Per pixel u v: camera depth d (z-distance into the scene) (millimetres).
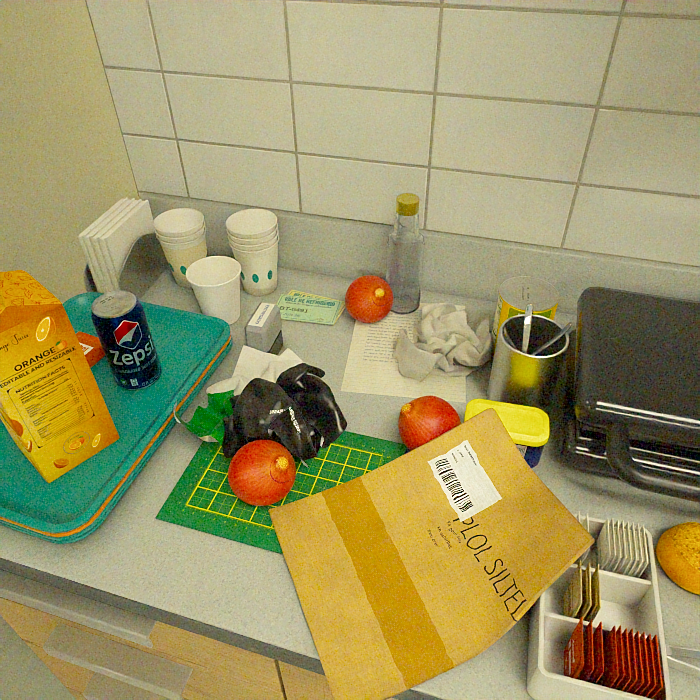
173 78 861
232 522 639
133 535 633
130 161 979
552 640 536
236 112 866
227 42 804
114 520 647
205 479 682
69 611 634
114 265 887
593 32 672
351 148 849
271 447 624
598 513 642
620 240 819
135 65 866
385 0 714
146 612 589
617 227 808
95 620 626
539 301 760
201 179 960
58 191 1078
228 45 806
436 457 652
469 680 519
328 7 738
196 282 887
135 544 625
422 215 883
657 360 645
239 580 593
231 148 907
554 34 685
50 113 972
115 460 679
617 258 833
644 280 833
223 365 831
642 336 676
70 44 882
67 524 599
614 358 649
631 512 642
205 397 784
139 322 707
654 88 689
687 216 771
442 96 767
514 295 771
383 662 528
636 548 541
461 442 653
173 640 696
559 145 762
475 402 700
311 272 1001
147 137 941
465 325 853
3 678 1375
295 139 867
